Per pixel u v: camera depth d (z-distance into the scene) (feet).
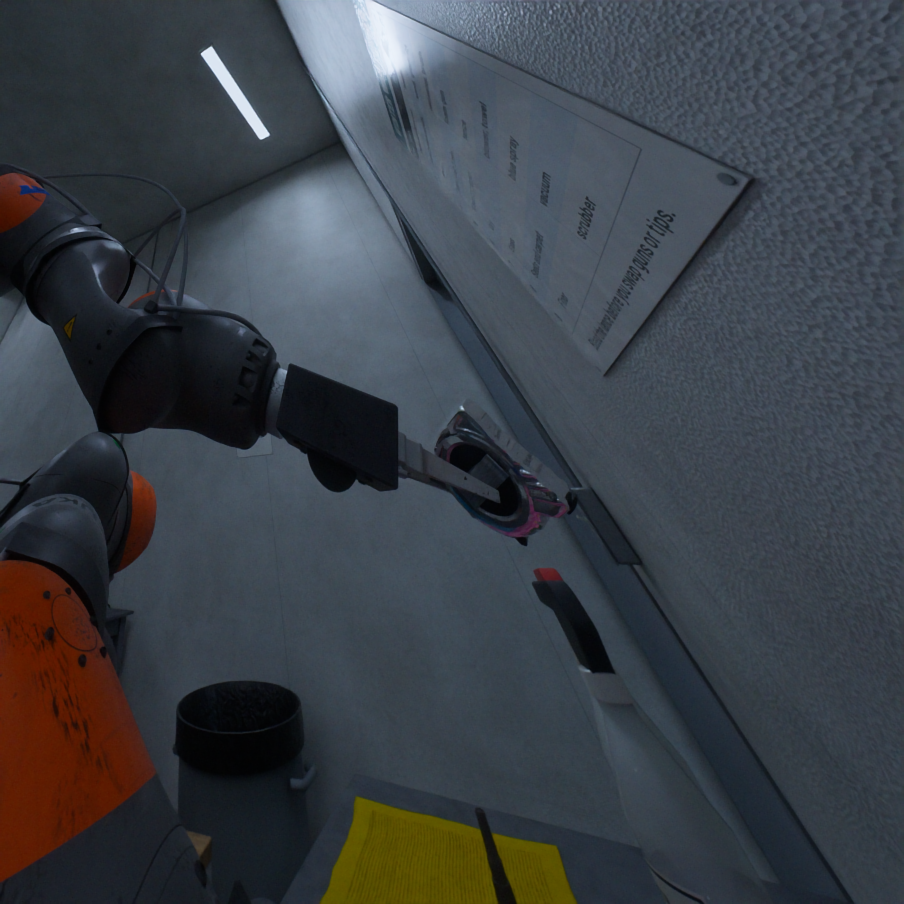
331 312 8.014
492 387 5.494
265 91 10.512
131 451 8.545
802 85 0.390
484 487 0.678
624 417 1.259
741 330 0.620
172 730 5.071
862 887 1.304
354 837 1.515
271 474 6.528
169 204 14.196
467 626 4.265
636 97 0.591
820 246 0.448
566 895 1.255
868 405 0.486
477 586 4.417
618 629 3.733
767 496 0.763
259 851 3.253
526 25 0.755
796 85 0.395
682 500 1.149
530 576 4.250
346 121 6.100
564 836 1.494
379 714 4.204
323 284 8.628
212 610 5.709
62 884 0.337
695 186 0.564
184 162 12.528
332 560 5.309
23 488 1.375
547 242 1.148
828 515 0.638
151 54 9.557
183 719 3.979
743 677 1.398
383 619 4.663
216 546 6.262
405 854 1.437
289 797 3.537
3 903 0.325
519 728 3.680
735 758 3.012
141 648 5.899
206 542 6.390
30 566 0.624
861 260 0.416
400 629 4.531
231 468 6.993
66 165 12.453
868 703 0.782
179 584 6.196
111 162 12.416
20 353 14.713
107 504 1.397
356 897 1.286
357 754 4.109
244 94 10.115
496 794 3.526
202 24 9.014
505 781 3.543
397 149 2.871
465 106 1.232
